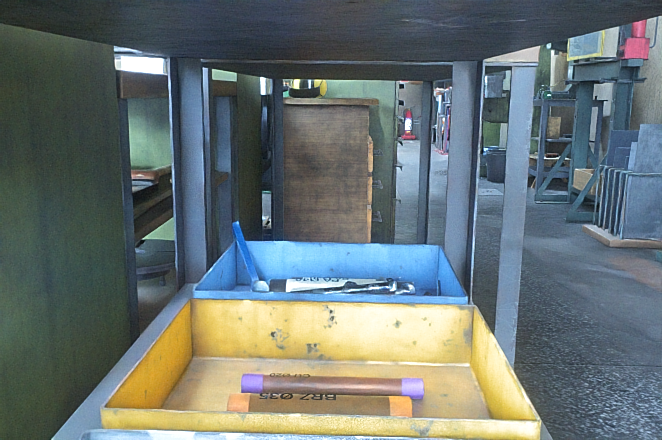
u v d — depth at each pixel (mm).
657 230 3249
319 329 694
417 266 959
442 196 4758
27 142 616
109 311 836
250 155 2043
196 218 975
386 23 437
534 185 5214
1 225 572
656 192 3189
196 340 703
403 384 611
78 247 737
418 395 610
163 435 422
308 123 2246
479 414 590
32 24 471
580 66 4282
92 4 356
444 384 650
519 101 959
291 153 2269
